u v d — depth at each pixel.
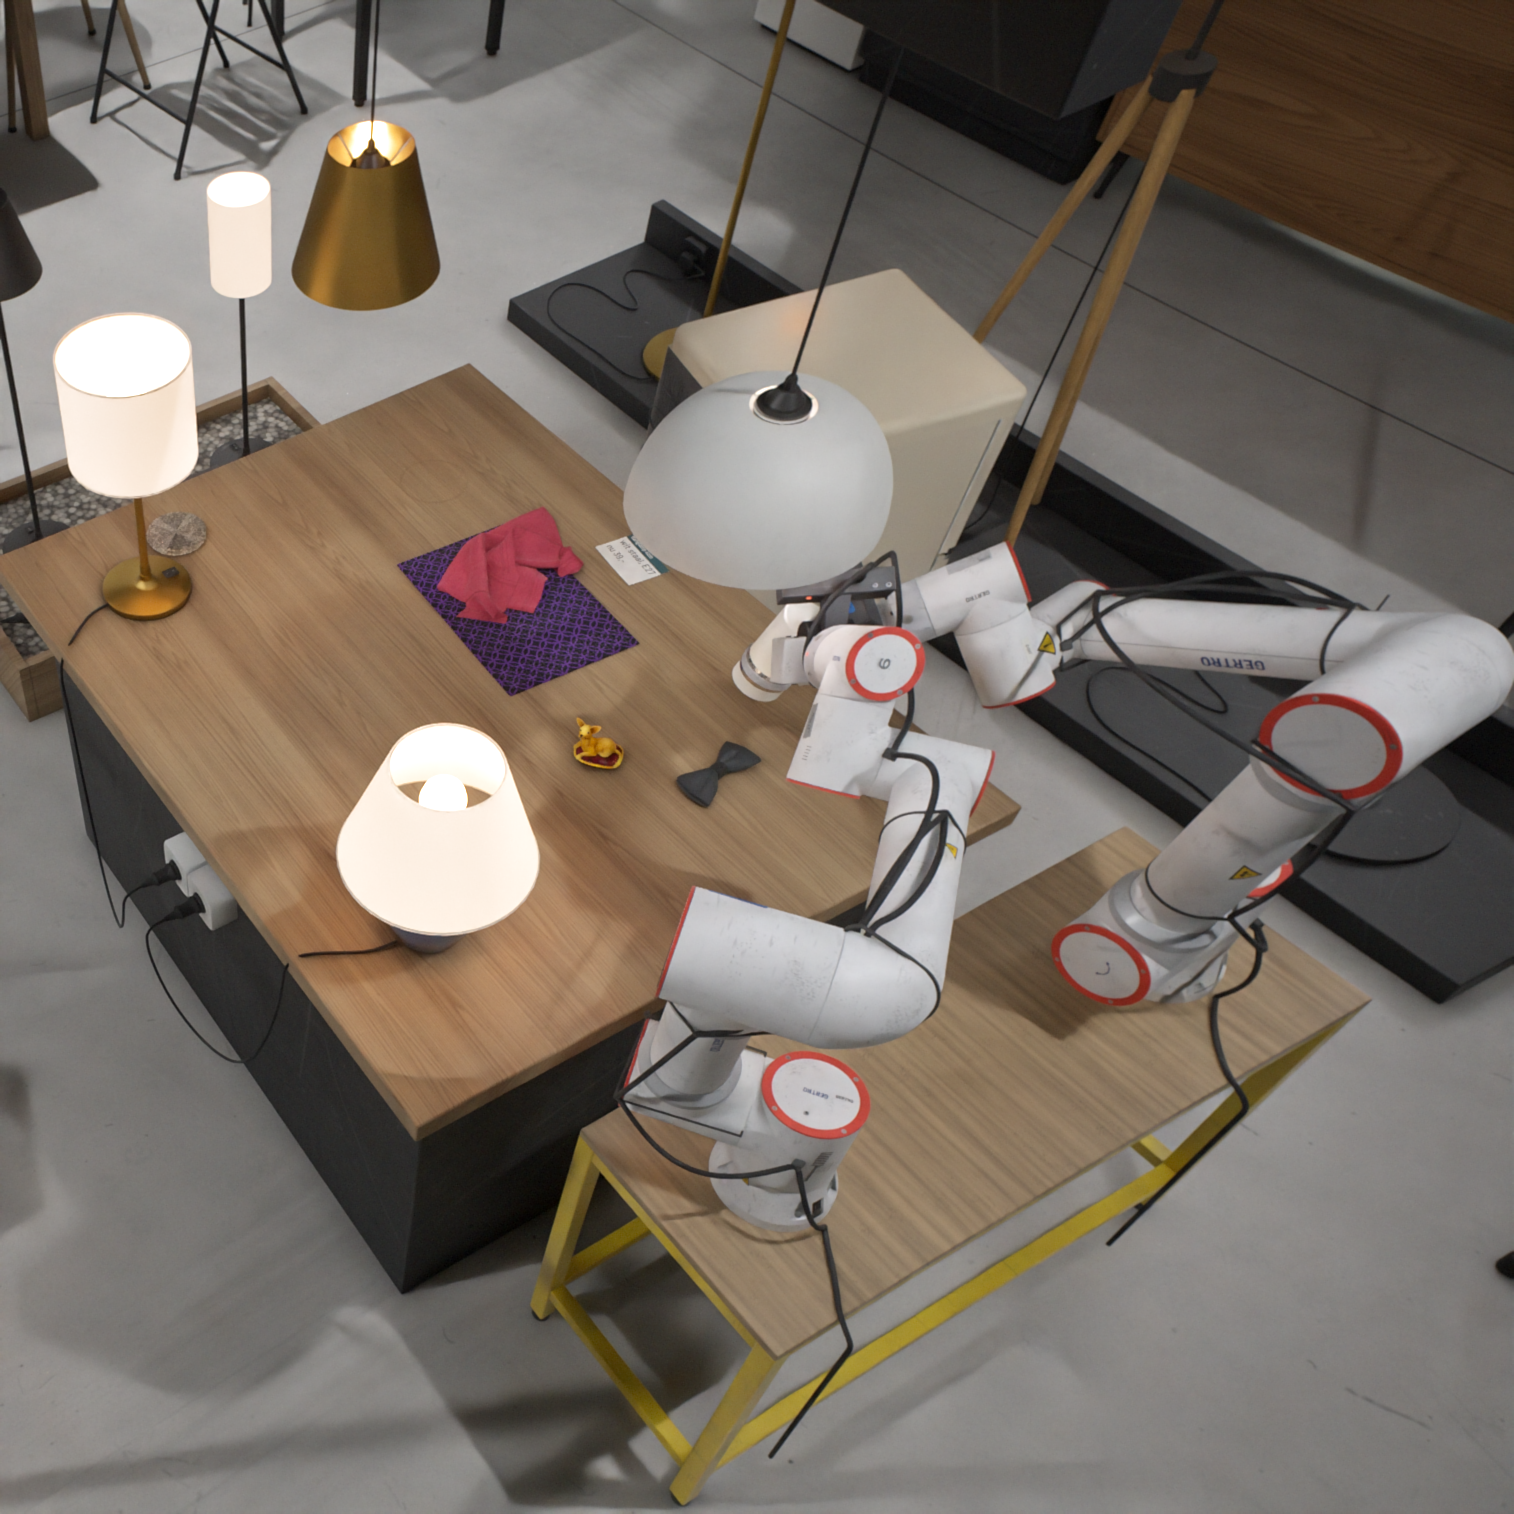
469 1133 2.177
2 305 4.366
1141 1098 2.012
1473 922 2.796
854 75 4.774
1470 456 3.586
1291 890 2.896
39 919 3.045
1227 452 3.656
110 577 2.546
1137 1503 2.307
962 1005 2.106
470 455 2.705
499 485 2.652
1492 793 2.959
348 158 2.220
